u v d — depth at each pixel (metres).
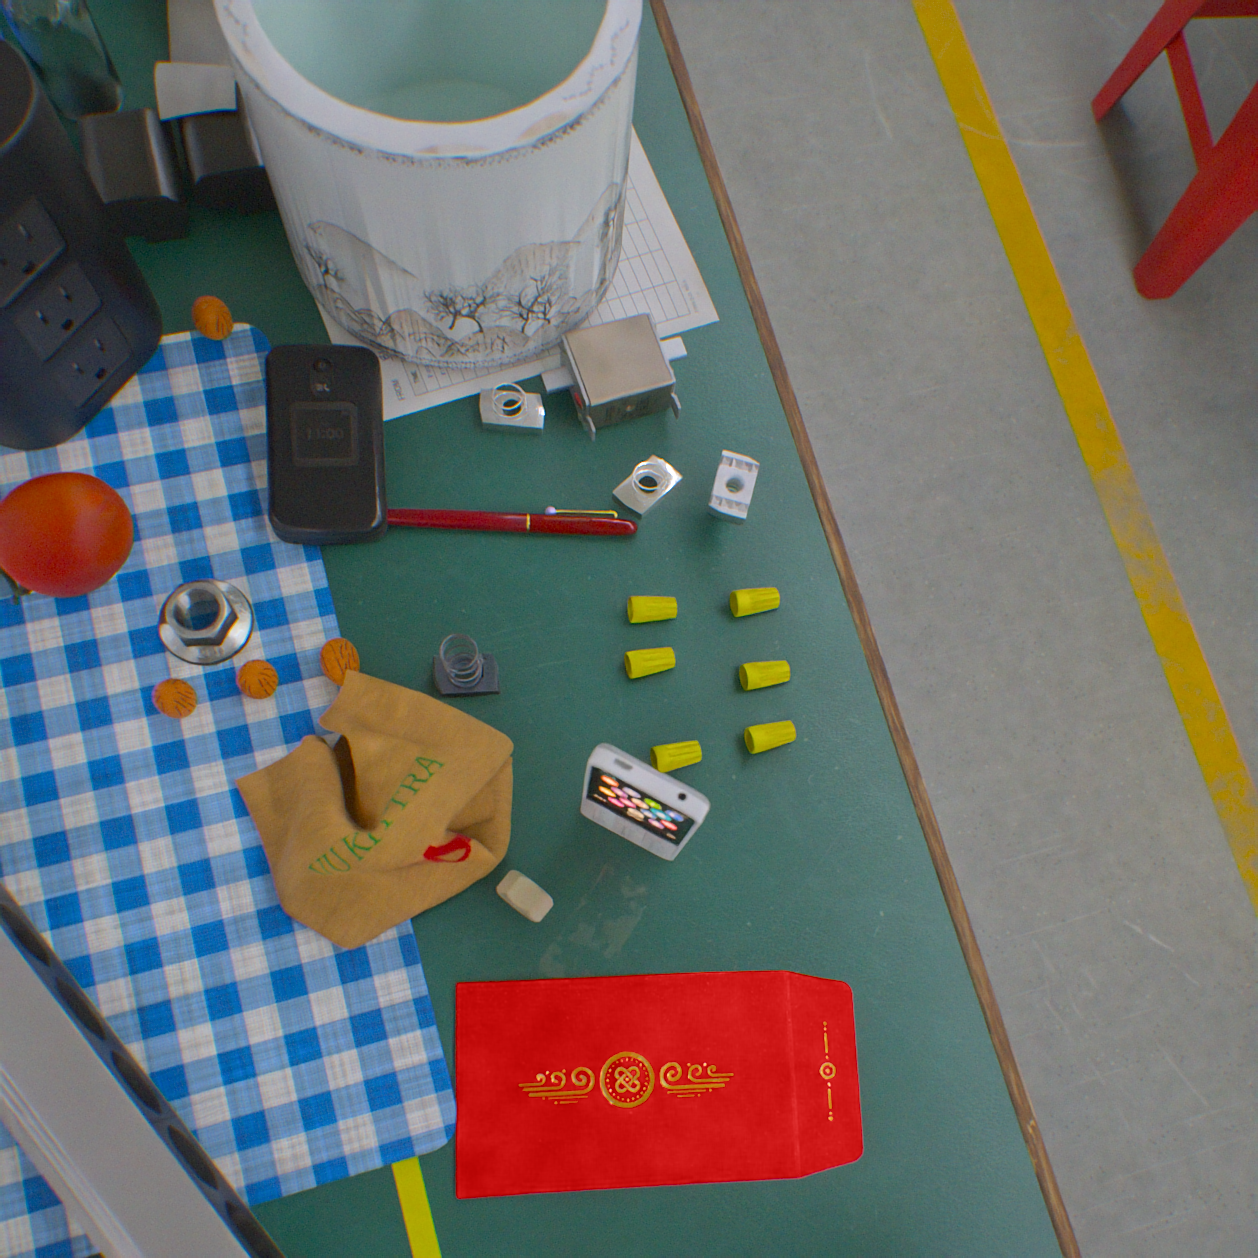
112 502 0.539
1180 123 1.662
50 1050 0.498
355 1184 0.543
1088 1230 1.315
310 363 0.606
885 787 0.614
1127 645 1.477
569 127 0.496
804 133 1.587
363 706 0.569
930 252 1.569
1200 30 1.702
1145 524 1.516
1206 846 1.430
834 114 1.599
